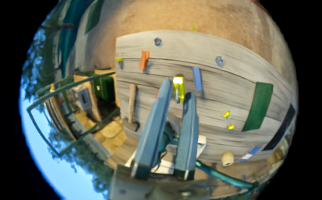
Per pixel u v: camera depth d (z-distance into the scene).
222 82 0.250
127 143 0.575
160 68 0.320
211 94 0.284
